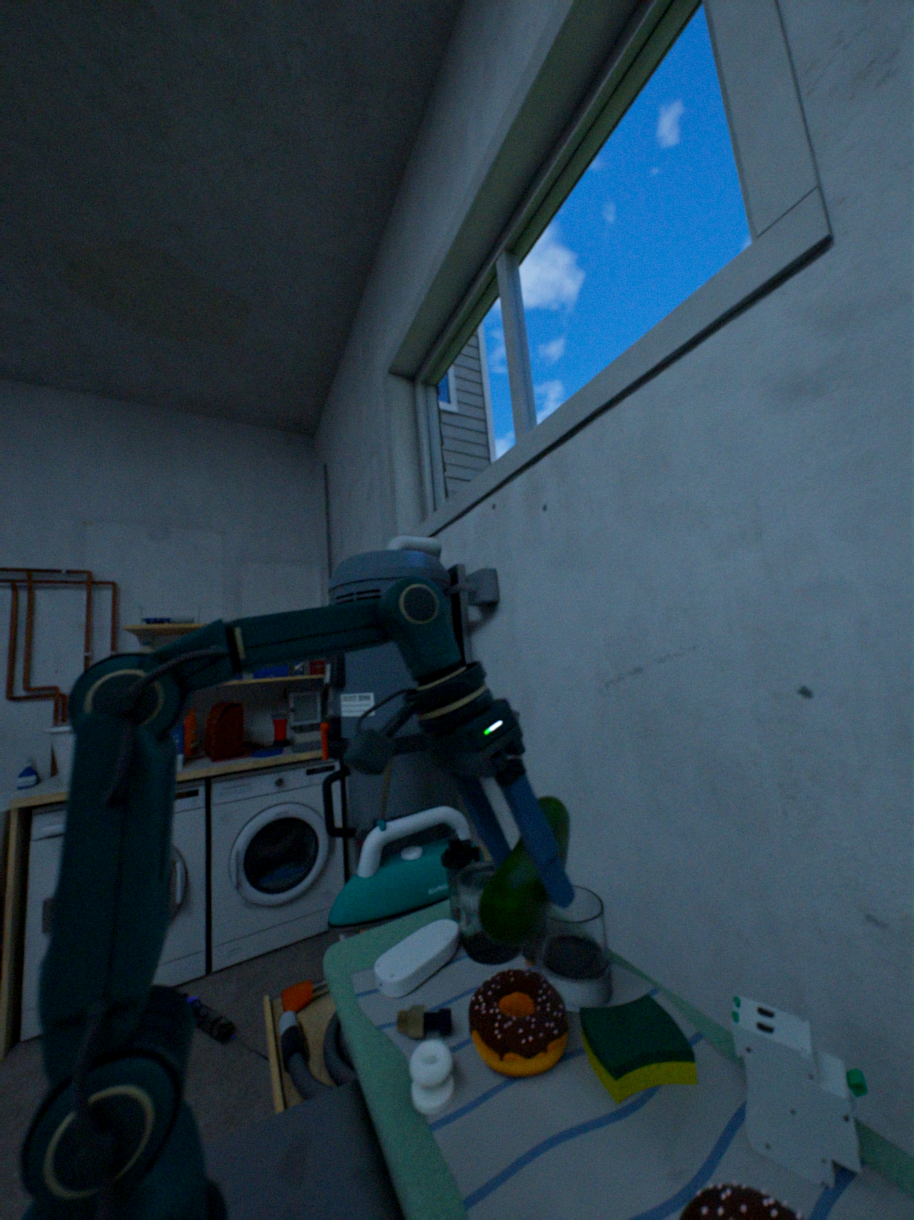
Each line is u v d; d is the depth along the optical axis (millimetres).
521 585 920
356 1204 346
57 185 1448
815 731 461
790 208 468
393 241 1598
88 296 1857
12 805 1588
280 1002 1087
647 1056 377
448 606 1062
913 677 395
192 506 2622
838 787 444
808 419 464
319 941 2032
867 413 421
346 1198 351
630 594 671
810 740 465
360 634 337
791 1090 310
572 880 790
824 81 449
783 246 473
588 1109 361
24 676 2115
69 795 237
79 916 230
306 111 1312
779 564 490
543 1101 370
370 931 637
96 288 1823
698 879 578
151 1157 232
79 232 1599
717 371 550
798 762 475
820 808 458
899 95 400
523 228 1096
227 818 1964
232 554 2687
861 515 426
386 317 1674
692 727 583
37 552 2238
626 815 681
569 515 789
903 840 401
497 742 299
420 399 1634
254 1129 411
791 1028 326
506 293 1135
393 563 971
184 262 1743
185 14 1104
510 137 942
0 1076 1435
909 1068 399
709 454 560
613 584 701
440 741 329
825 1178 296
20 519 2227
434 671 314
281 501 2885
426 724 312
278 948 2004
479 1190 311
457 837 664
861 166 424
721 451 546
